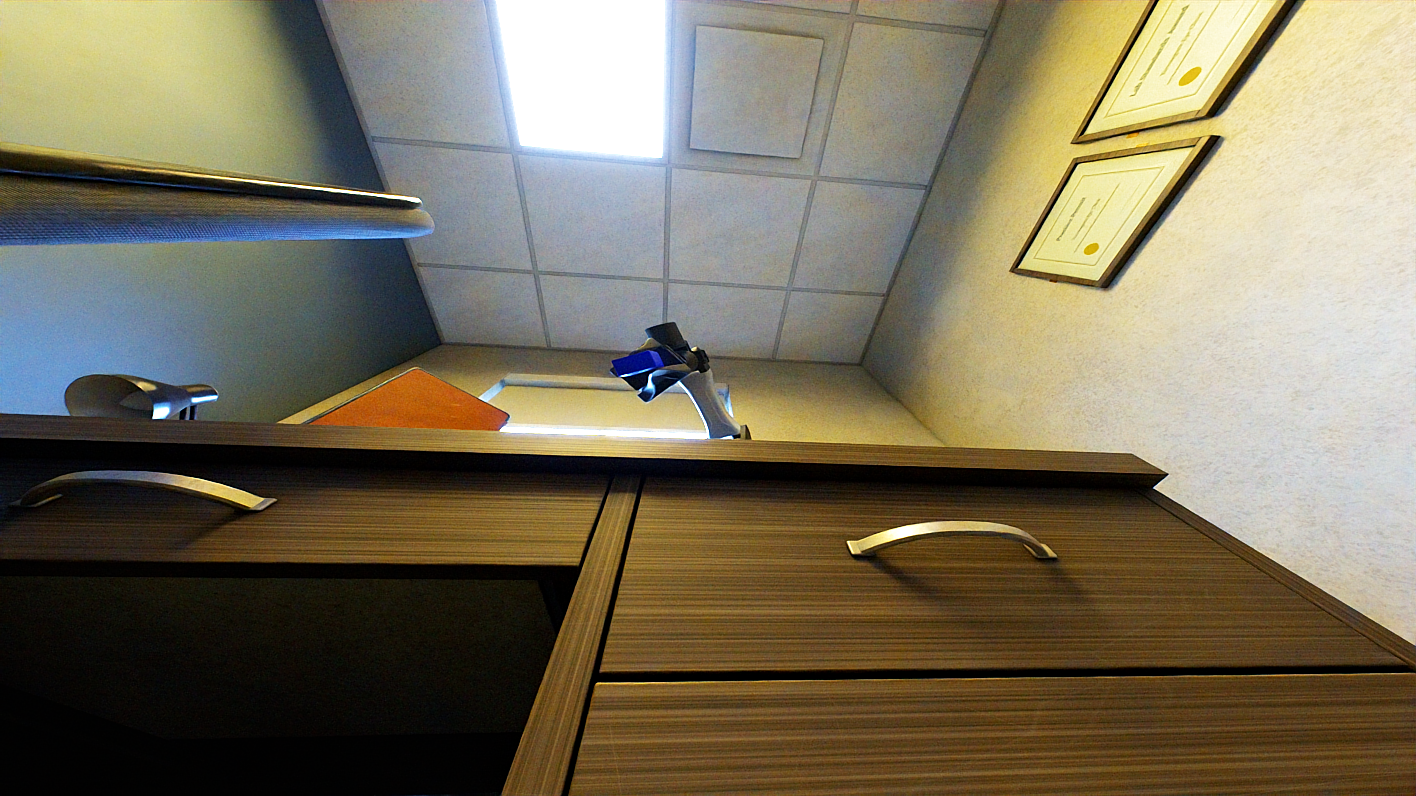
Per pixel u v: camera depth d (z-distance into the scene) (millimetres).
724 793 124
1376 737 153
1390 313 530
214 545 195
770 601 189
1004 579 211
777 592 193
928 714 149
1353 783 138
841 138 1531
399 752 512
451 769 500
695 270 1833
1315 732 153
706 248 1773
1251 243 670
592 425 1420
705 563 207
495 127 1473
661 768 129
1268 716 157
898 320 1826
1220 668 175
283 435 259
